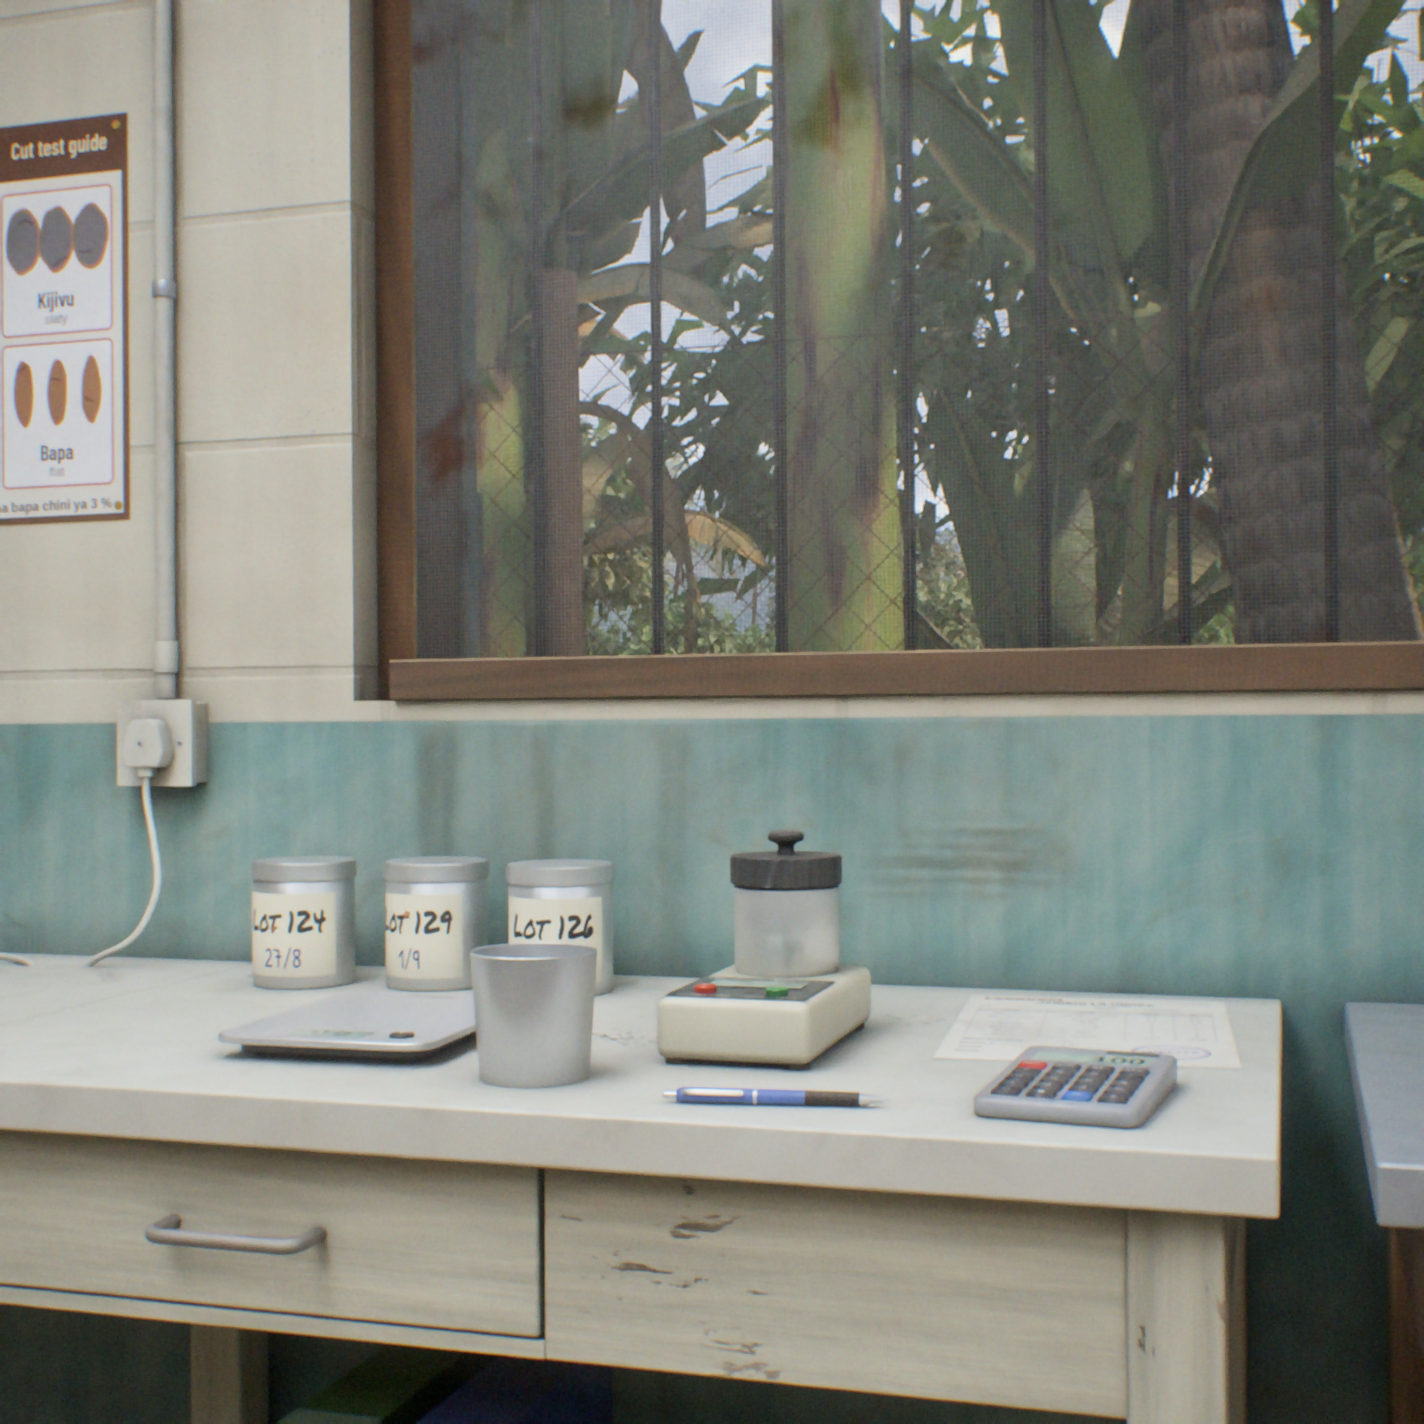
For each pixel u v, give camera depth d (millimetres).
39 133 1935
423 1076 1250
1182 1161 1022
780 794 1694
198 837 1875
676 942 1723
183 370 1883
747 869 1381
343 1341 1825
